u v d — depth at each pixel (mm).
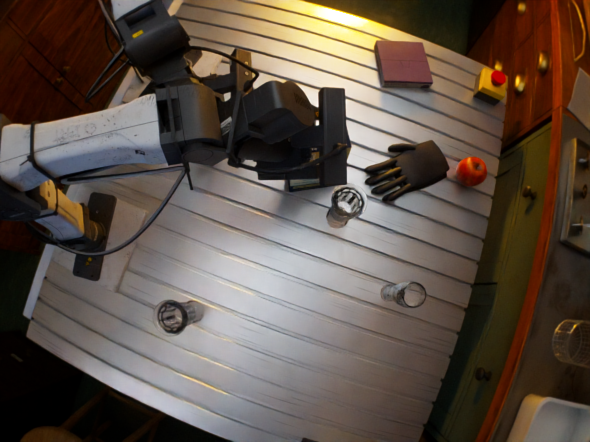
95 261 703
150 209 751
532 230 658
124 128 318
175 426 1309
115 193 759
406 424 655
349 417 661
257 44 833
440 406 745
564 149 589
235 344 694
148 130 322
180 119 330
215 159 375
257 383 678
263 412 665
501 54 1097
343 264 725
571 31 658
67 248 537
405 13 1705
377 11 1705
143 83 797
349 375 679
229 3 864
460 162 721
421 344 690
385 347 690
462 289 711
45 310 705
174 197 755
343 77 820
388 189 733
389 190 755
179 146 335
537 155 718
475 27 1516
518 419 478
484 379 625
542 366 508
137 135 319
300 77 812
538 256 569
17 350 1193
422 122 788
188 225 743
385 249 730
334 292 725
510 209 783
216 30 844
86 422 1302
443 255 726
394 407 663
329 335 697
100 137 313
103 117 318
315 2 1716
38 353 1282
